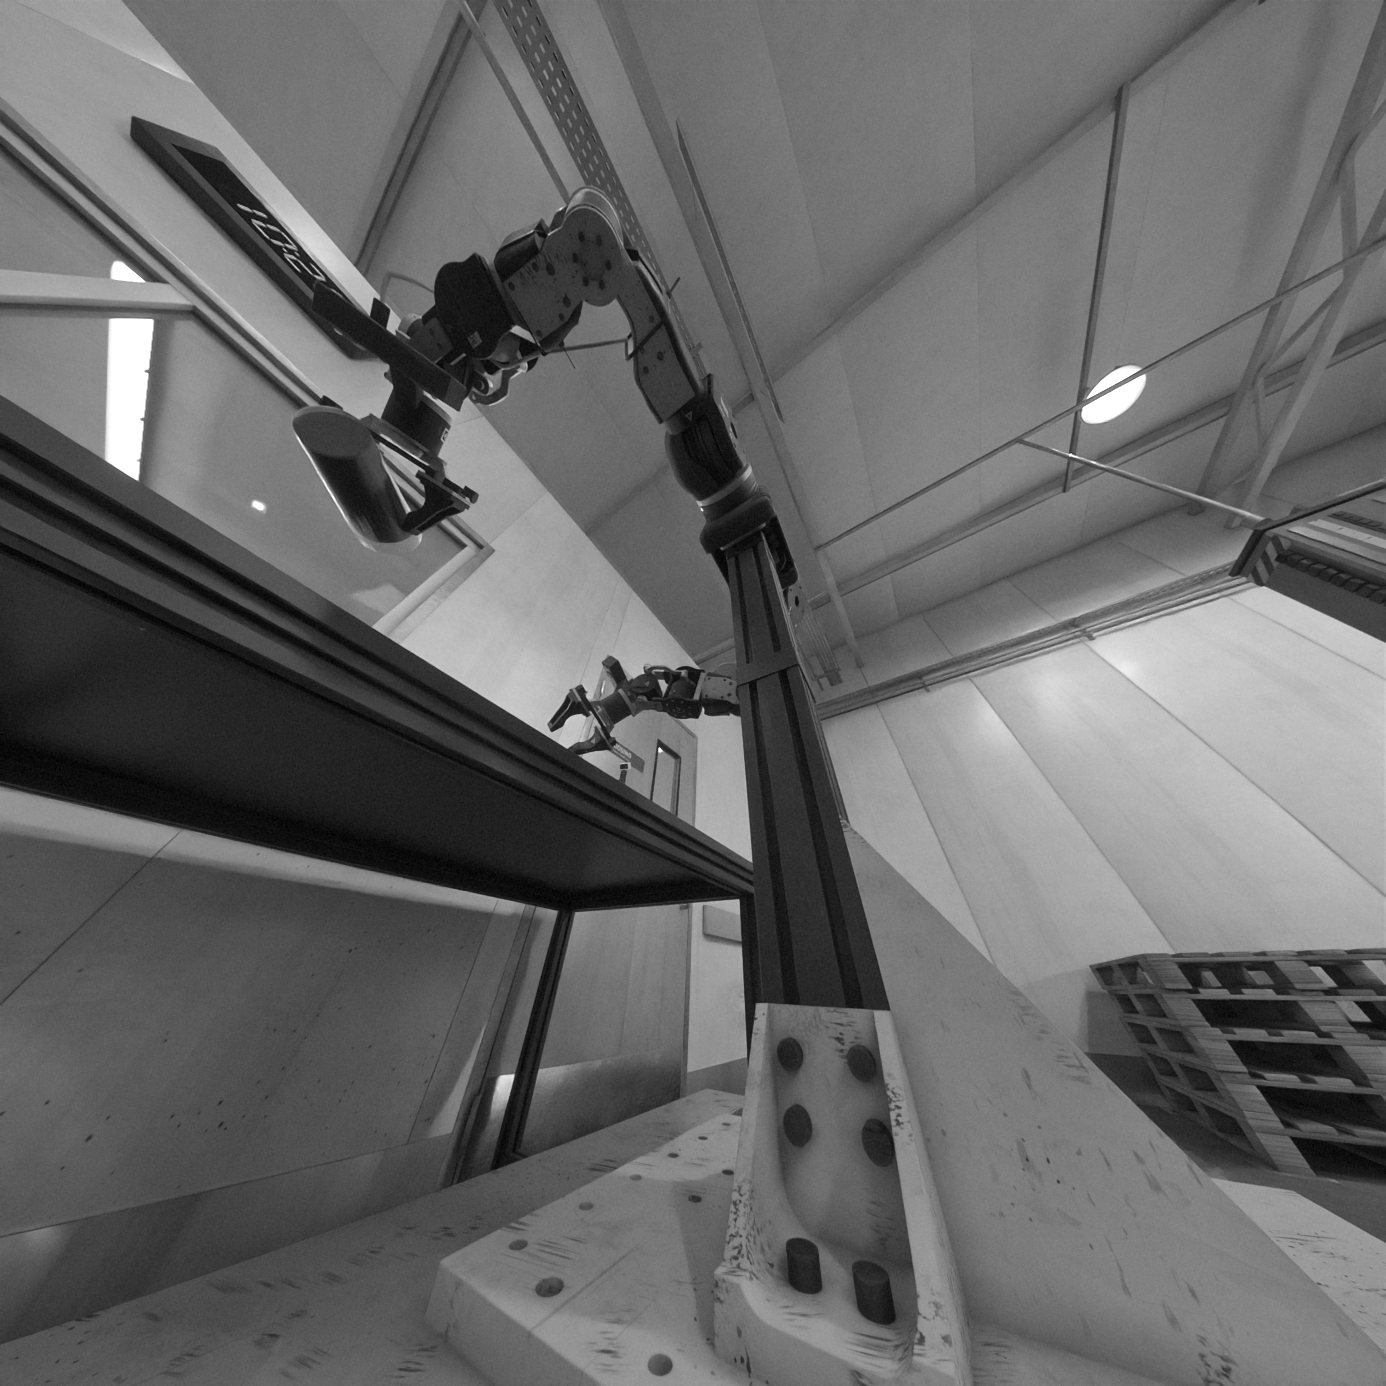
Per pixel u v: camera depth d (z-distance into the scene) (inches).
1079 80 83.23
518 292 12.04
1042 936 108.12
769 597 14.91
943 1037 5.04
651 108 76.75
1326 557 54.13
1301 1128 50.78
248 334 40.02
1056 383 128.31
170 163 37.43
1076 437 134.22
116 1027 20.66
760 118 90.22
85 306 30.86
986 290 111.72
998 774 139.94
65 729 16.29
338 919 30.33
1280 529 59.35
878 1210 4.27
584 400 138.84
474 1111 32.86
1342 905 81.68
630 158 95.83
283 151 95.90
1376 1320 4.01
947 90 85.63
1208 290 108.29
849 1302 3.45
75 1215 17.87
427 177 99.15
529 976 41.91
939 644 190.31
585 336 124.54
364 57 84.94
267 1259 4.51
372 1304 4.01
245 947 25.72
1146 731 121.29
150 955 22.43
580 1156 7.79
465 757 13.46
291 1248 4.72
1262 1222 5.97
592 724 67.60
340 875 31.41
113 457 70.37
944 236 99.94
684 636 232.80
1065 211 98.79
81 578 7.61
